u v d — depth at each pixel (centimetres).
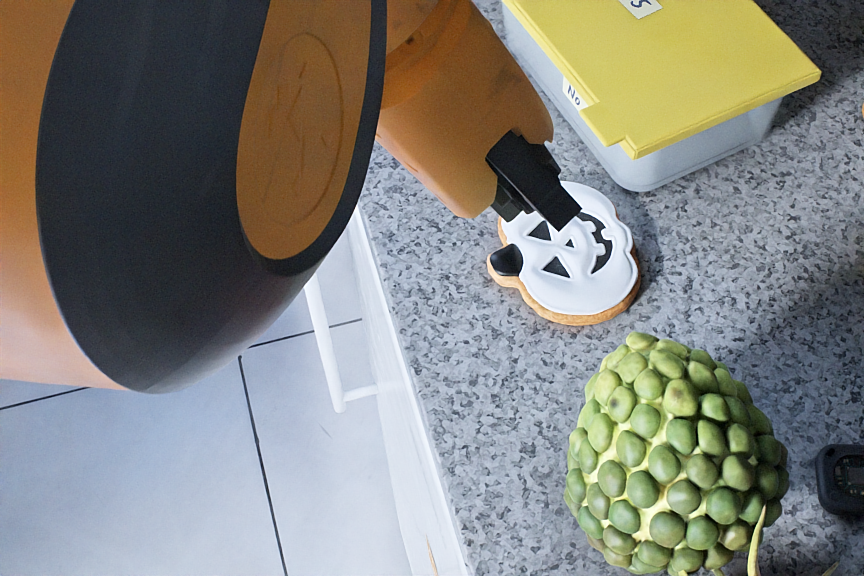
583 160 71.0
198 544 153.3
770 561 56.6
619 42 67.2
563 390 62.4
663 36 67.3
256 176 18.8
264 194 19.1
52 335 18.0
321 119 20.6
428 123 34.2
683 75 65.6
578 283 64.8
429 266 67.2
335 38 20.6
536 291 64.8
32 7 16.4
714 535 49.4
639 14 68.4
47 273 17.0
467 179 38.0
